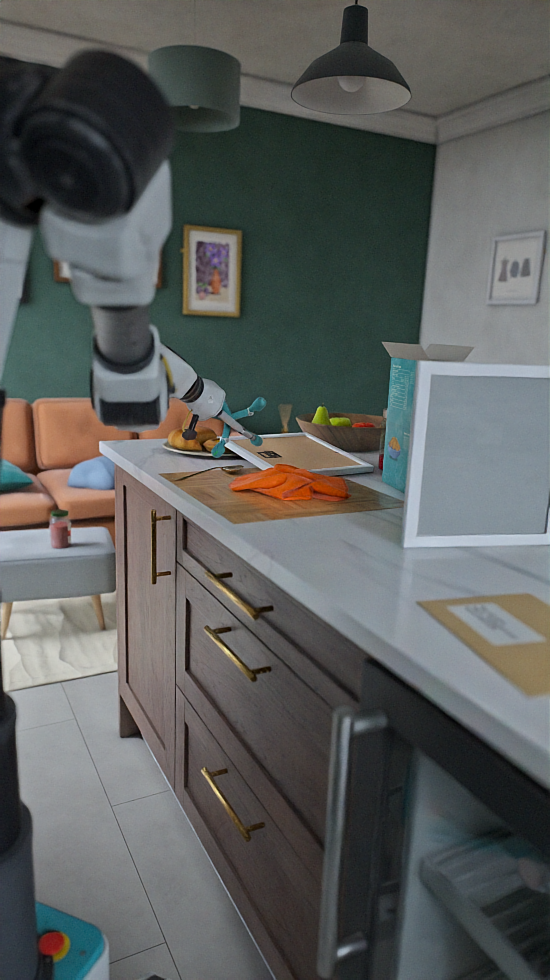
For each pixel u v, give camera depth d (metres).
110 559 2.688
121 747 2.048
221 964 1.368
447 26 3.169
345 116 4.295
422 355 1.305
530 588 0.913
